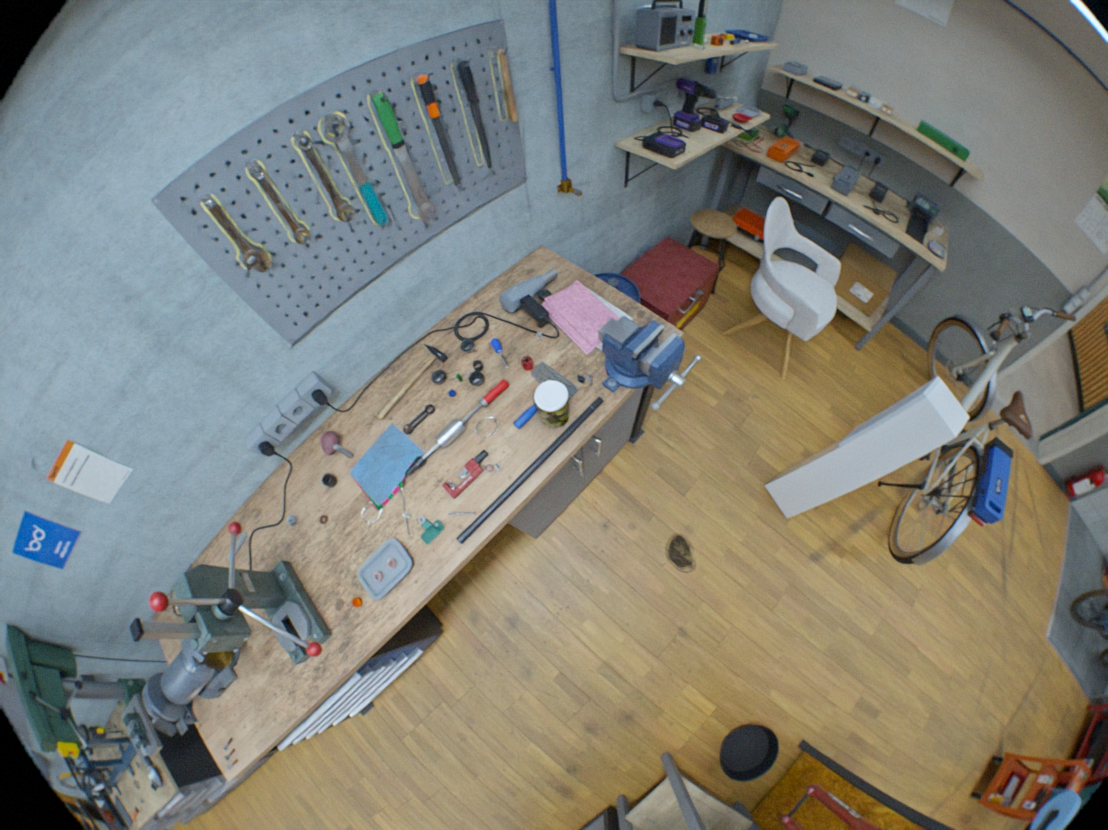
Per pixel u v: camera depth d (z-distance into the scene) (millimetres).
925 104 1118
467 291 1238
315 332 860
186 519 758
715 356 2155
